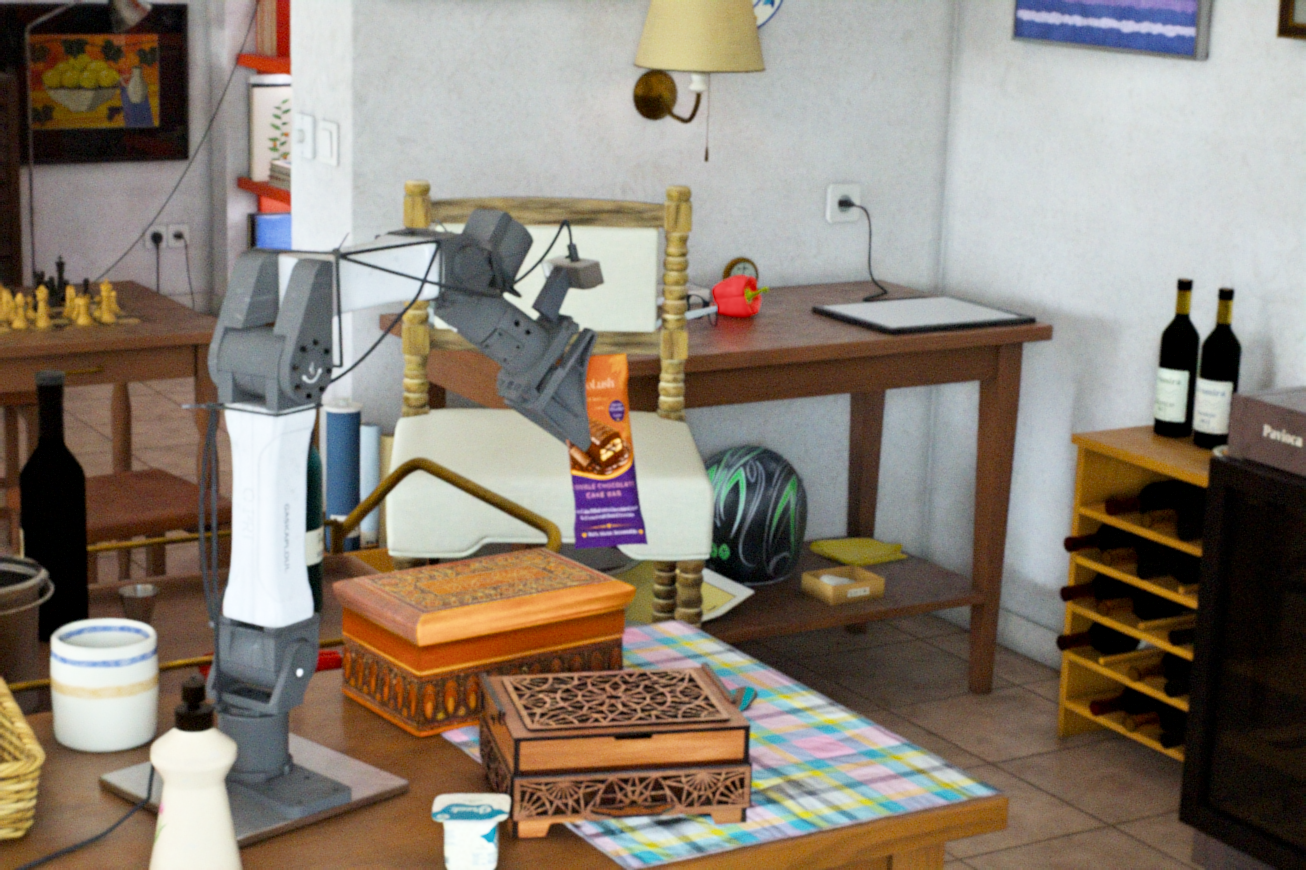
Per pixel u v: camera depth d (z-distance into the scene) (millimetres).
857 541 5138
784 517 4797
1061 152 4918
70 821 2052
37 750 2009
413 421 3815
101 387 7536
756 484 4782
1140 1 4640
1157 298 4709
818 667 5034
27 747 2029
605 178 4818
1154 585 4385
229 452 6743
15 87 7510
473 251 2242
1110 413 4860
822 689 4896
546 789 2036
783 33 4961
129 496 4485
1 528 5896
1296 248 4376
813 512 5267
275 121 8508
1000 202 5104
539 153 4729
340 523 3029
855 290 5044
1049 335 4711
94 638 2276
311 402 2055
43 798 2101
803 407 5192
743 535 4767
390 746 2253
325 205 4652
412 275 2079
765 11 4899
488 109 4651
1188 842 4158
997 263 5132
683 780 2060
